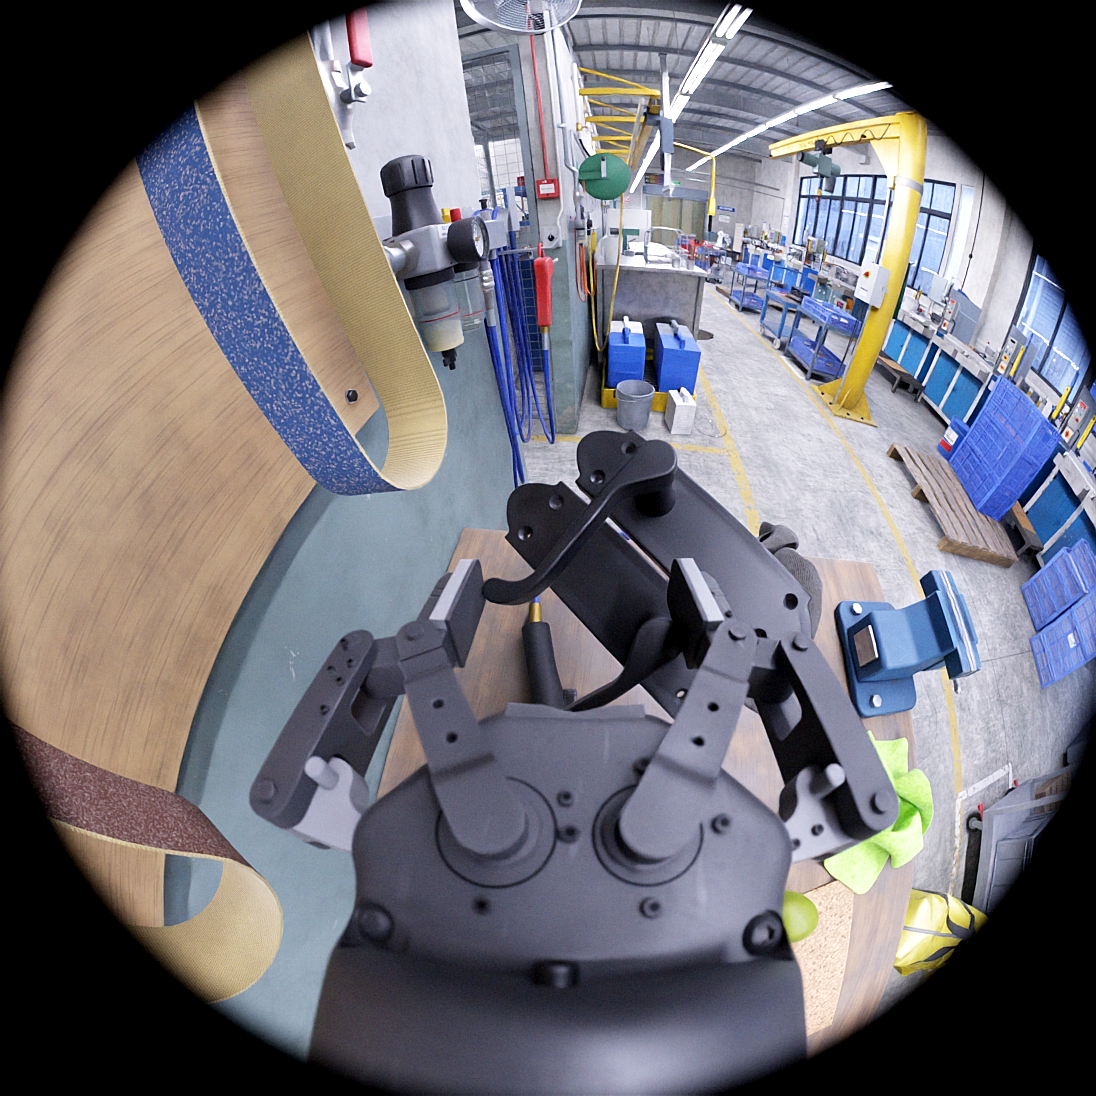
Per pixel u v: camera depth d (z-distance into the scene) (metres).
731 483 1.689
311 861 0.175
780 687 0.076
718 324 3.466
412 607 0.391
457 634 0.101
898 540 1.348
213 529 0.127
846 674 0.317
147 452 0.080
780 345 3.091
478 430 0.544
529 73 0.441
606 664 0.372
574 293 1.495
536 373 2.641
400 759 0.316
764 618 0.140
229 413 0.125
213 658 0.124
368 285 0.137
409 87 0.118
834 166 1.119
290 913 0.124
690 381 1.932
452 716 0.060
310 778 0.050
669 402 1.942
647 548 0.163
